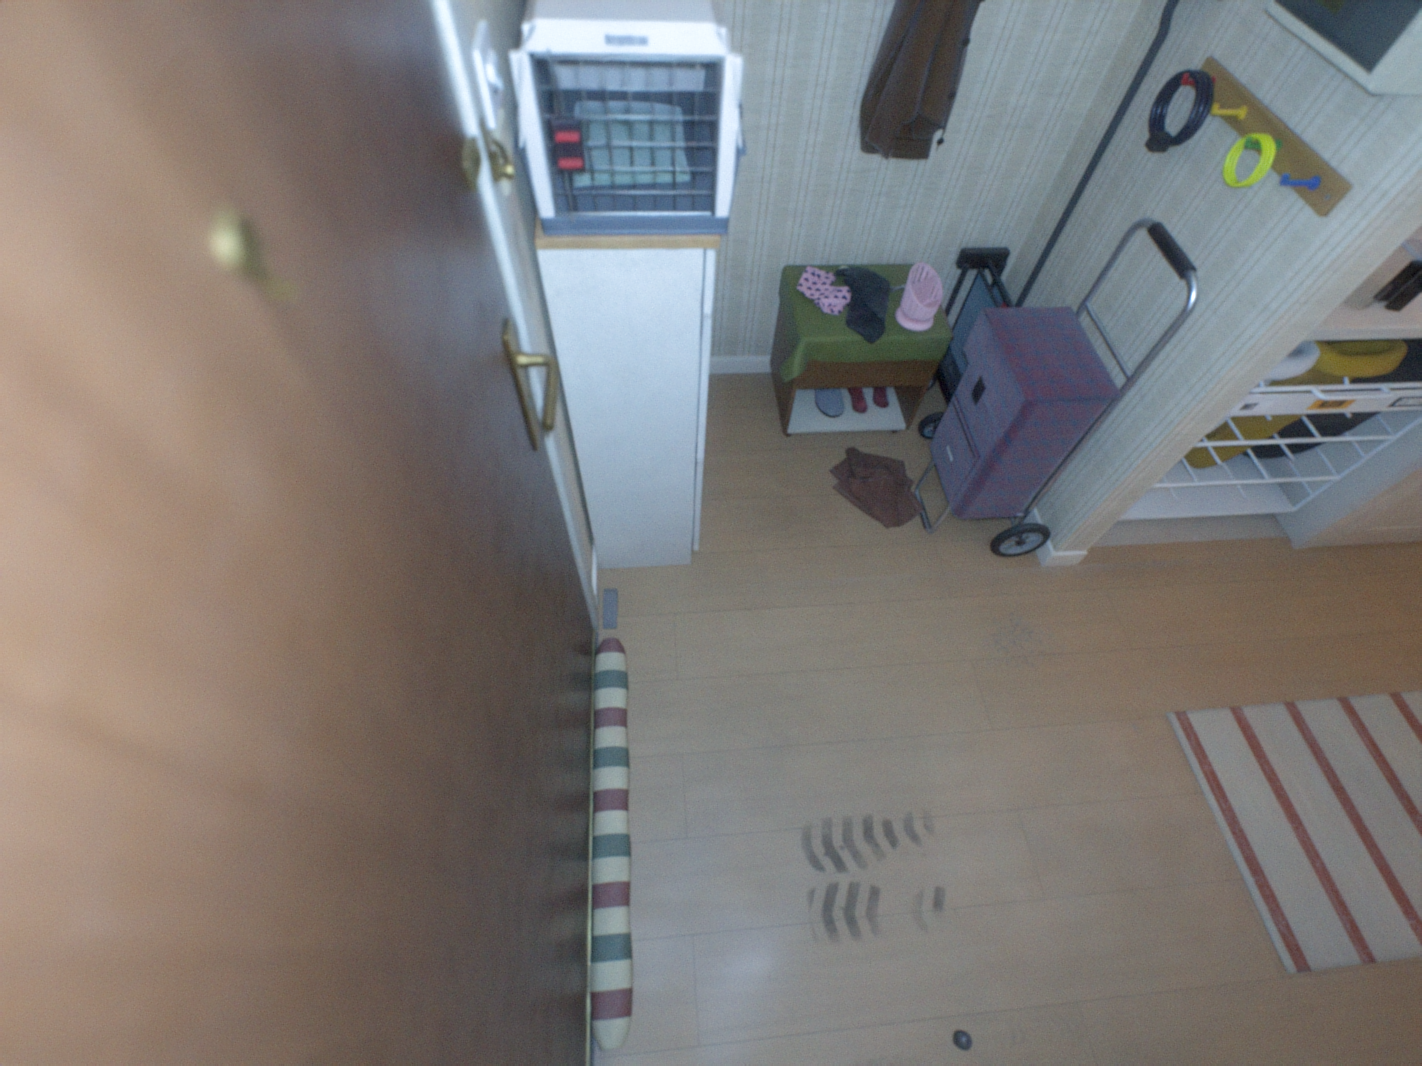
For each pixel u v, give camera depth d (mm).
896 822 1580
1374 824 1629
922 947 1443
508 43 957
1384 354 1505
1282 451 1996
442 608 553
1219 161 1332
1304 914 1513
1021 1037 1365
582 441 1437
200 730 259
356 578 398
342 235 400
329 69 393
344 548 385
